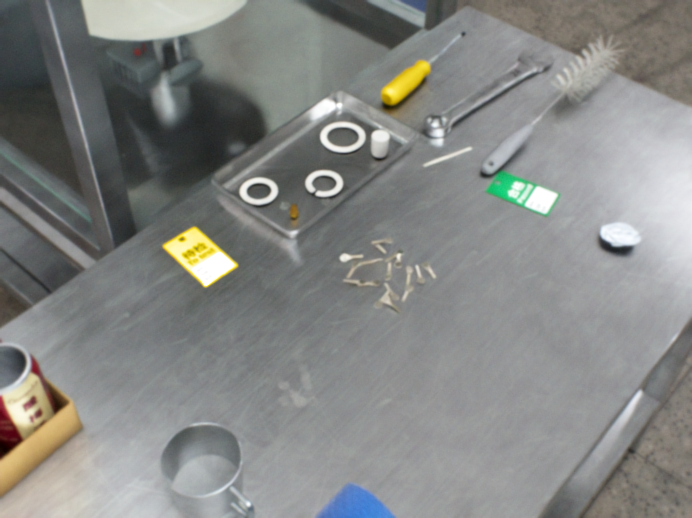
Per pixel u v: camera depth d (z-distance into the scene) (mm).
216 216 1136
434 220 1138
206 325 1017
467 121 1275
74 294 1045
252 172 1193
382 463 901
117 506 864
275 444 914
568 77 1277
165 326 1015
